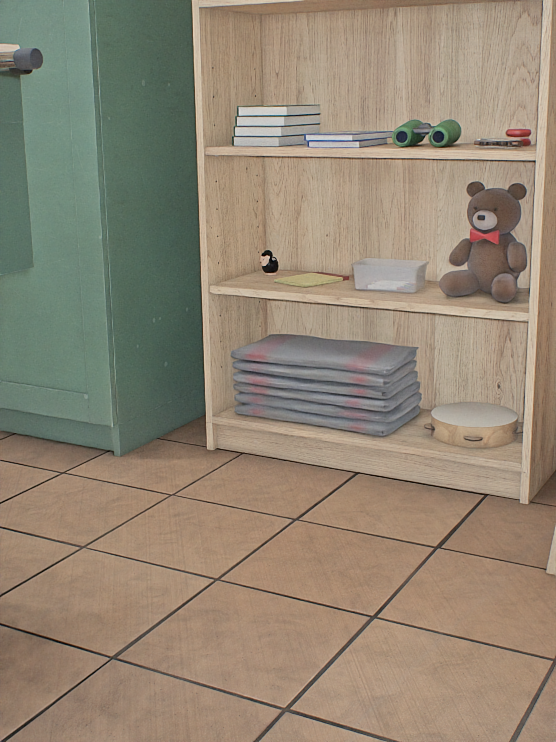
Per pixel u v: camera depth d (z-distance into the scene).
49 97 2.350
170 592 1.825
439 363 2.514
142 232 2.494
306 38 2.483
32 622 1.726
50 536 2.066
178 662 1.597
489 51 2.283
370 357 2.399
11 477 2.391
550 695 1.493
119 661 1.600
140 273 2.505
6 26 2.362
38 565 1.937
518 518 2.117
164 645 1.647
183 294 2.679
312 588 1.831
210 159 2.395
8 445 2.612
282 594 1.813
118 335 2.456
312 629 1.690
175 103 2.554
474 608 1.751
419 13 2.338
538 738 1.394
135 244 2.475
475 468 2.246
